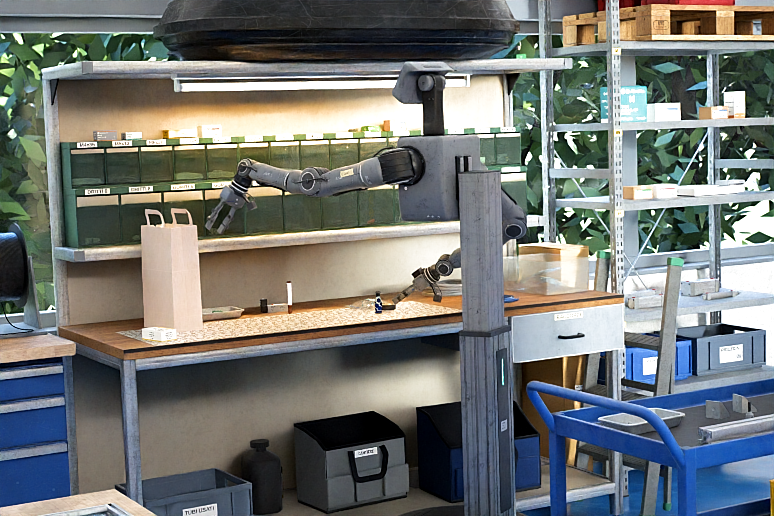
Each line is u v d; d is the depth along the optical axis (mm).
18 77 8027
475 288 4469
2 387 4575
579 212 9242
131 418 4516
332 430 5446
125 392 4496
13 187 8275
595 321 5392
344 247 5649
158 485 5144
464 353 4501
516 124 9696
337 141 5464
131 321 5141
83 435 5162
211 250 5116
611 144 5771
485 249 4442
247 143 5277
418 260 5824
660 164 9130
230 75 5039
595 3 6333
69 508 2570
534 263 6000
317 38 4890
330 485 5186
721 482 6090
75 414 5142
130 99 5168
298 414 5595
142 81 5187
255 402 5498
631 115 5920
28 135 7988
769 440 3157
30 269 4964
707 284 6415
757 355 6357
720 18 5916
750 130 11339
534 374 6062
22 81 8036
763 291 6973
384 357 5773
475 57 5323
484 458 4498
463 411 4518
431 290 5515
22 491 4630
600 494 5483
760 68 10992
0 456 4556
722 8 5918
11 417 4596
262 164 4728
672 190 6136
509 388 4578
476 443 4507
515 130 5873
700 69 10984
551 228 6239
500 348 4513
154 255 4881
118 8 5243
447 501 5319
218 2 4804
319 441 5212
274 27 4804
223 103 5351
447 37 5145
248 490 5025
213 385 5405
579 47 5974
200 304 4856
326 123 5573
